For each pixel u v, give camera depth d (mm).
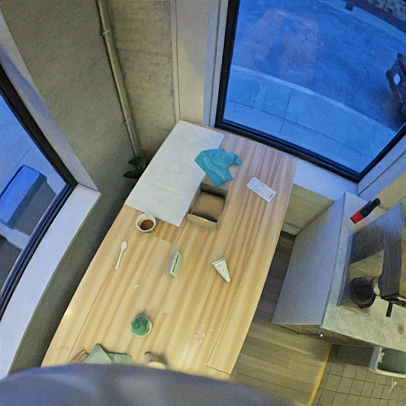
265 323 1895
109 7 907
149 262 1036
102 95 1261
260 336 1847
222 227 1116
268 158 1301
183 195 1181
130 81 1374
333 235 1385
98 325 909
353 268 1125
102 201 1776
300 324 1348
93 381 144
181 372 184
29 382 130
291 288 1772
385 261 821
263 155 1309
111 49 1122
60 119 1039
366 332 1029
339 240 1267
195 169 1249
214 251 1066
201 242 1083
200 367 856
